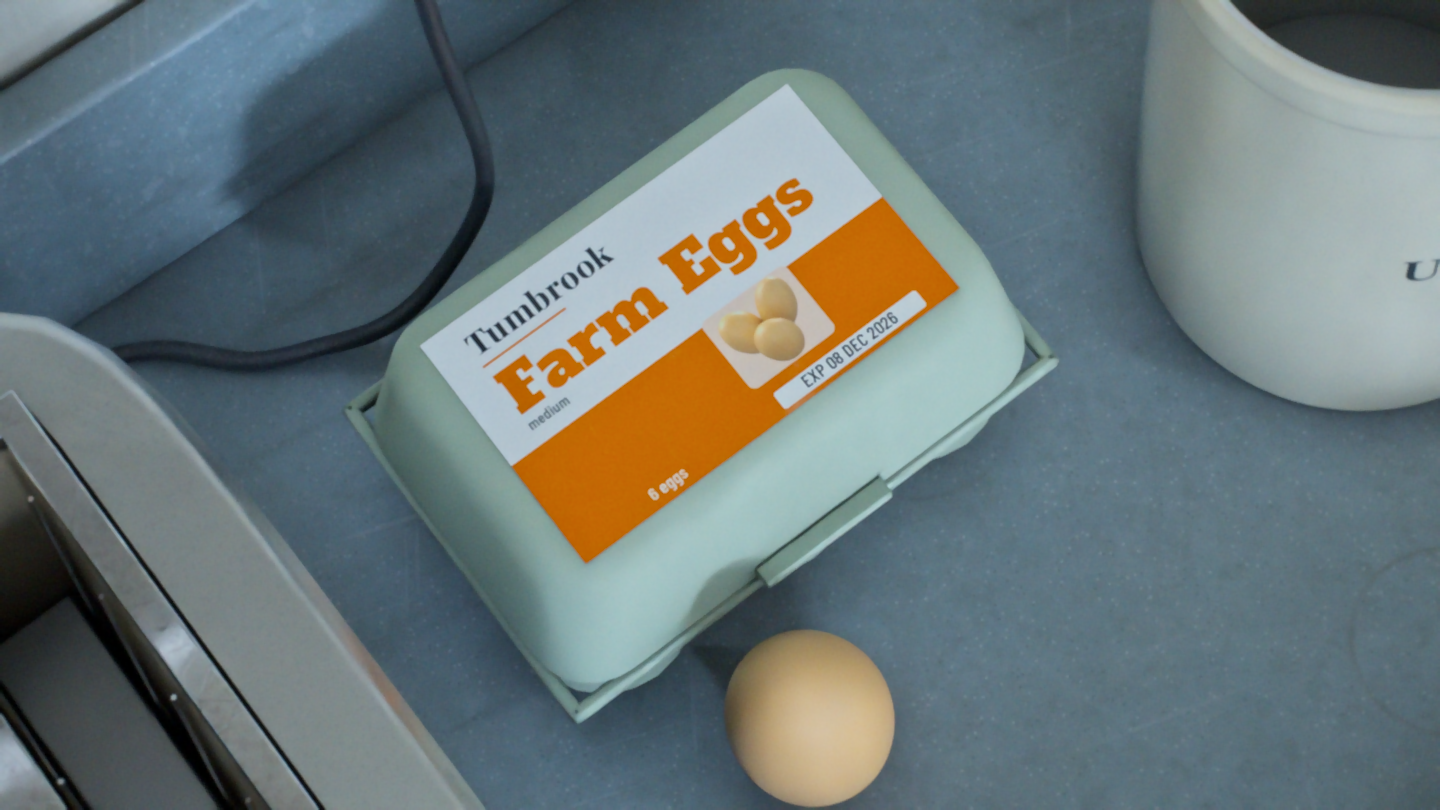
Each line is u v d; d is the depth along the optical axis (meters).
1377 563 0.918
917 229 0.887
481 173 0.897
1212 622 0.914
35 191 0.908
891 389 0.875
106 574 0.728
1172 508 0.928
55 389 0.747
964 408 0.899
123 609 0.730
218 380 0.960
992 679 0.911
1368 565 0.918
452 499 0.880
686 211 0.893
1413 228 0.844
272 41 0.923
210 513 0.734
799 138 0.900
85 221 0.933
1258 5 0.960
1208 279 0.909
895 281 0.881
